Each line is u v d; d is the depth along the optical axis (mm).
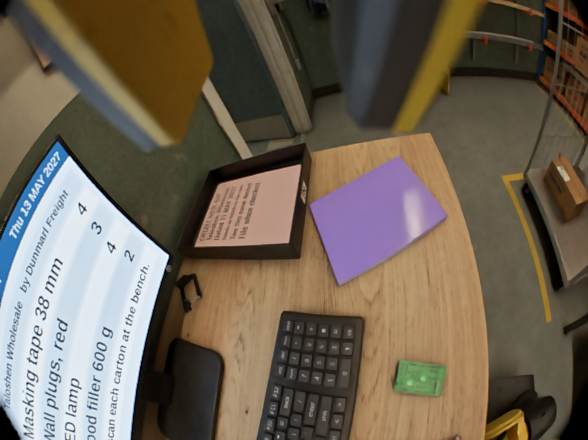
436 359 194
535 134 806
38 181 116
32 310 83
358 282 313
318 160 515
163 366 342
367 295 295
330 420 196
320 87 2231
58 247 142
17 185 117
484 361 151
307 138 1903
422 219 310
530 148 801
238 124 2160
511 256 640
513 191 781
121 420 145
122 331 213
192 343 345
